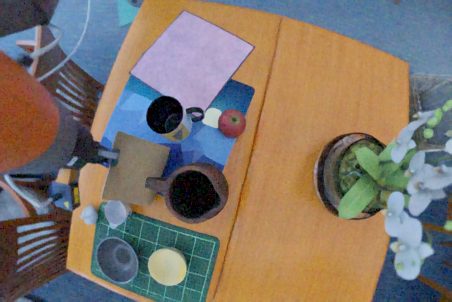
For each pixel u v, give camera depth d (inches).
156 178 17.90
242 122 21.38
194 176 22.65
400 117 23.75
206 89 23.93
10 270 22.93
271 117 23.78
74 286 51.34
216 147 23.38
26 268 26.20
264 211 22.79
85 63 58.25
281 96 24.02
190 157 23.29
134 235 22.47
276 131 23.62
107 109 24.04
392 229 11.10
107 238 20.31
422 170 10.15
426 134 9.82
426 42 58.65
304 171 23.18
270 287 21.92
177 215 15.98
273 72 24.40
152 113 19.99
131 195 19.27
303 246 22.36
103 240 20.29
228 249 22.61
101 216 22.68
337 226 22.54
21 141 6.38
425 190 8.46
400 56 57.96
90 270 22.08
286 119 23.75
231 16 25.15
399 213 10.64
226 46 24.58
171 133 19.17
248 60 24.48
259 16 25.13
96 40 59.05
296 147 23.44
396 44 58.42
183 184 21.84
